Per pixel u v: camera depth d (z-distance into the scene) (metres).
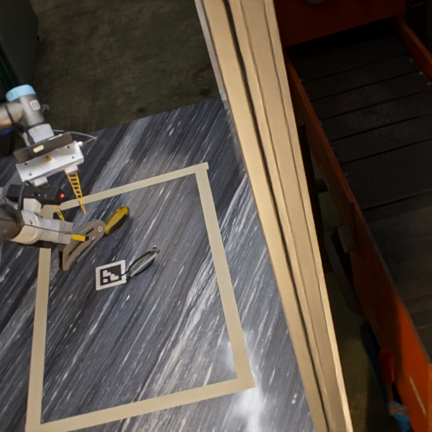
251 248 1.567
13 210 1.208
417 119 1.744
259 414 1.261
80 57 3.960
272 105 0.493
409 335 1.283
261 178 0.541
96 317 1.530
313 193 2.140
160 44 3.841
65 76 3.840
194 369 1.367
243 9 0.438
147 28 4.018
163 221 1.706
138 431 1.296
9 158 2.080
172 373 1.373
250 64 0.477
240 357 1.361
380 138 1.726
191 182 1.789
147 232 1.691
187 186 1.781
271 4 0.438
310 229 0.590
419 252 1.573
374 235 1.536
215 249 1.592
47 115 3.583
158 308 1.505
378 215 1.545
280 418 1.245
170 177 1.825
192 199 1.740
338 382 0.774
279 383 1.298
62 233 1.275
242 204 1.681
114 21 4.191
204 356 1.384
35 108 1.435
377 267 1.430
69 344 1.492
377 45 2.030
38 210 1.307
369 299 1.683
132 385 1.375
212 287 1.511
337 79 1.954
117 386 1.382
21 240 1.267
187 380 1.352
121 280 1.594
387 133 1.733
